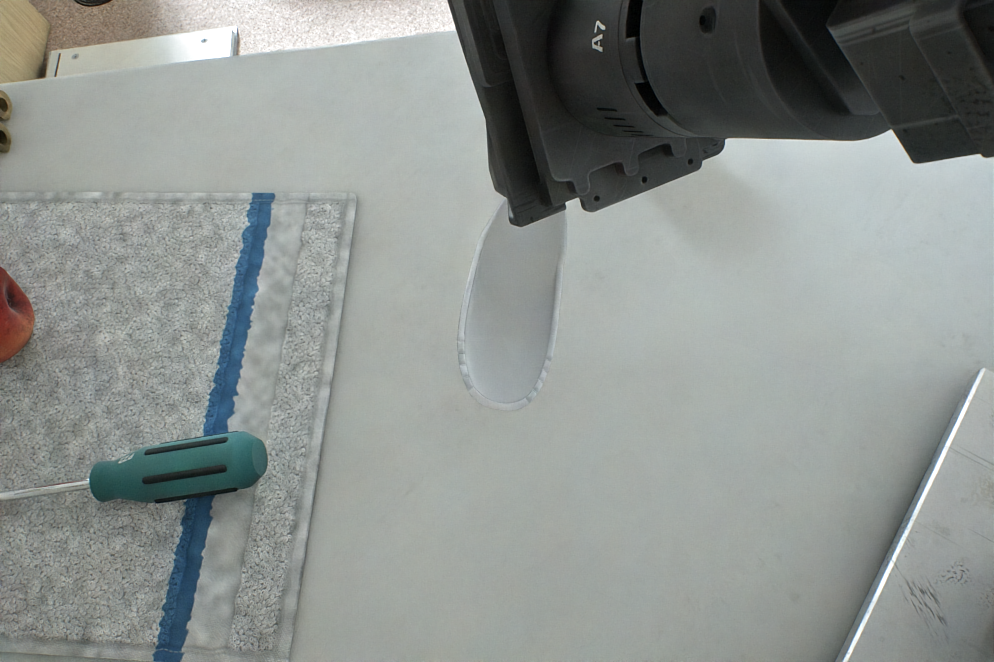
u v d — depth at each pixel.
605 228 0.510
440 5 1.587
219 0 1.643
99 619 0.431
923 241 0.488
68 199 0.550
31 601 0.437
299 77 0.584
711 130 0.216
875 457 0.436
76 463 0.469
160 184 0.553
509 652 0.410
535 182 0.288
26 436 0.479
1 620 0.435
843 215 0.500
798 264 0.488
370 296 0.503
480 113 0.557
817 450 0.440
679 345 0.473
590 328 0.482
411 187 0.536
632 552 0.426
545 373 0.365
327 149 0.555
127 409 0.481
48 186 0.561
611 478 0.443
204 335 0.497
